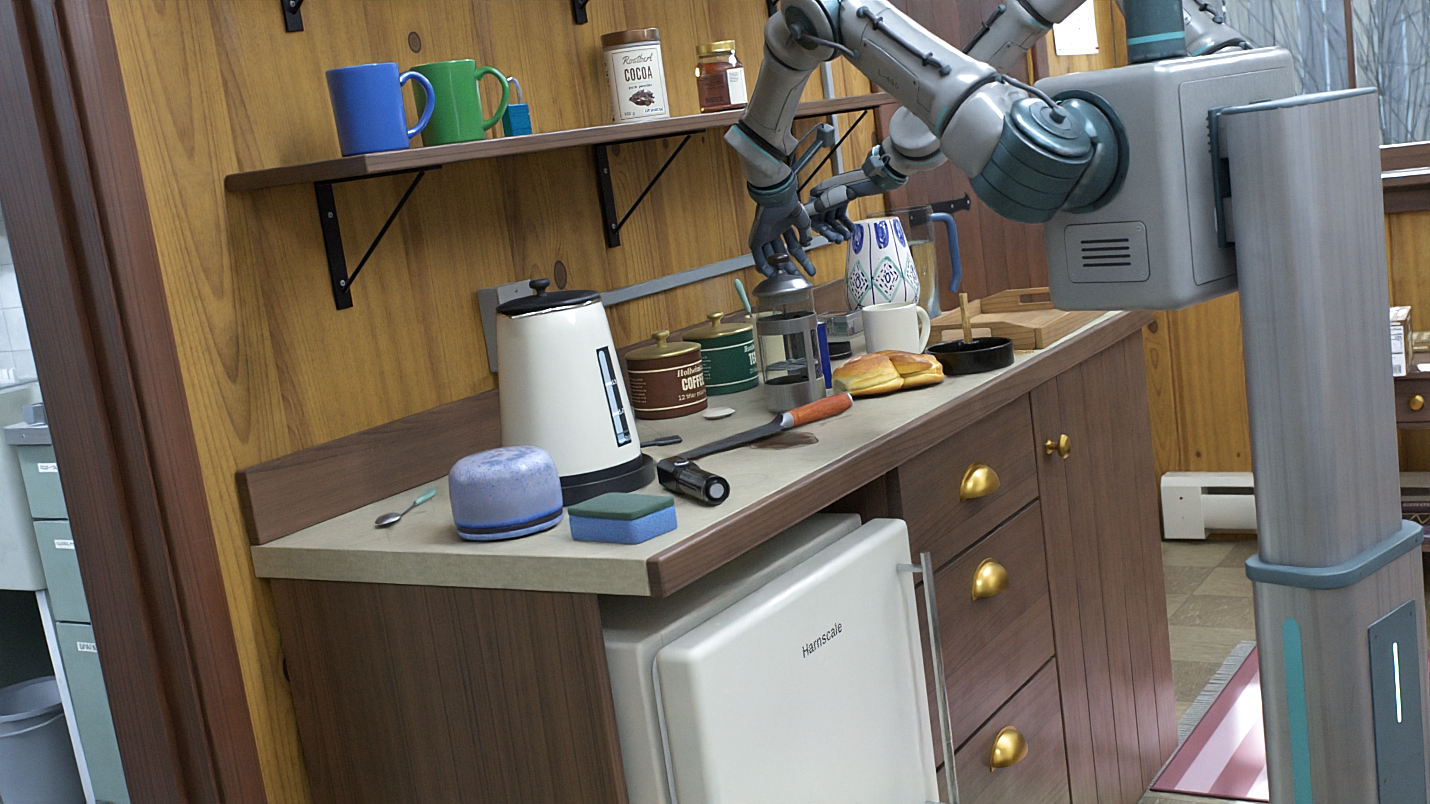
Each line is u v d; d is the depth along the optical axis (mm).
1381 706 1627
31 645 3849
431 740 1693
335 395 1884
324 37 1878
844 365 2174
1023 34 2040
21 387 3849
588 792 1592
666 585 1483
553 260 2233
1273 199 1535
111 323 1637
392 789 1743
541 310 1751
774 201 2057
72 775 3569
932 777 1966
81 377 1663
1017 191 1552
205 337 1727
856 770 1800
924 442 1953
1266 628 1631
